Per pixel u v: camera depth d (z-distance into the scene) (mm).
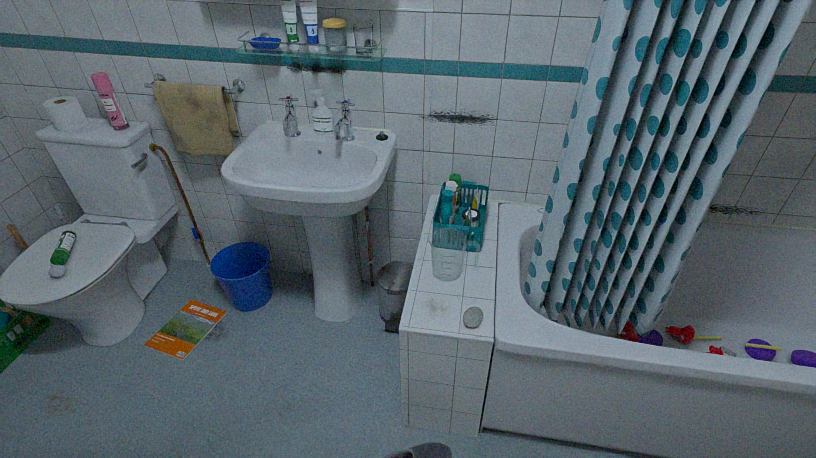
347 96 1736
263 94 1789
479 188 1806
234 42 1681
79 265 1768
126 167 1884
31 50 1841
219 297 2248
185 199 2142
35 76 1911
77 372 1928
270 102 1805
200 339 2046
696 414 1425
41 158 2181
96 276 1735
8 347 1946
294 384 1874
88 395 1845
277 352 1996
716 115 1022
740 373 1275
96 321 1917
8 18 1775
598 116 1134
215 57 1729
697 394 1368
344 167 1775
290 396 1832
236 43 1682
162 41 1725
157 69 1799
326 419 1757
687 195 1226
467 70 1603
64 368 1943
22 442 1703
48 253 1822
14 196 2136
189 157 2035
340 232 1868
